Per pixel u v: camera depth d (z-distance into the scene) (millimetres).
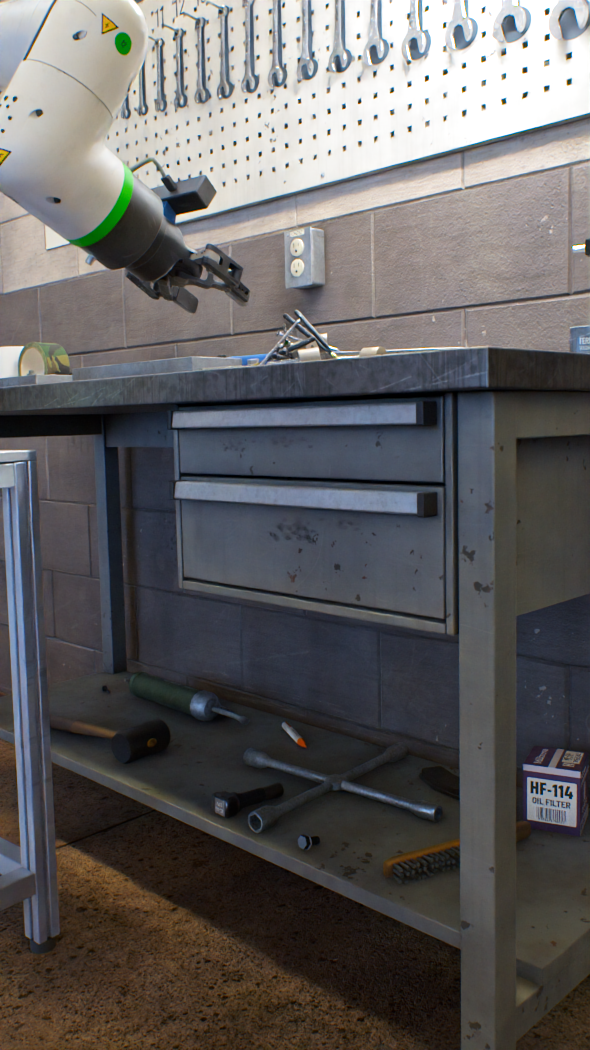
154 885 1686
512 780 976
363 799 1526
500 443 927
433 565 980
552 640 1540
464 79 1544
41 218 969
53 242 2493
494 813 955
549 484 1095
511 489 946
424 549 987
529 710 1582
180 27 2035
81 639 2571
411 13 1587
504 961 983
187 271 1094
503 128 1501
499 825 962
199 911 1593
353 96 1712
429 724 1736
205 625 2181
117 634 2330
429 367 919
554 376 960
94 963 1446
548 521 1098
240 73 1916
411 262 1678
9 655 2875
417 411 947
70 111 908
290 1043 1250
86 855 1810
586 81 1397
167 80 2081
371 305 1751
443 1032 1265
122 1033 1279
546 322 1501
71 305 2468
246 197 1933
